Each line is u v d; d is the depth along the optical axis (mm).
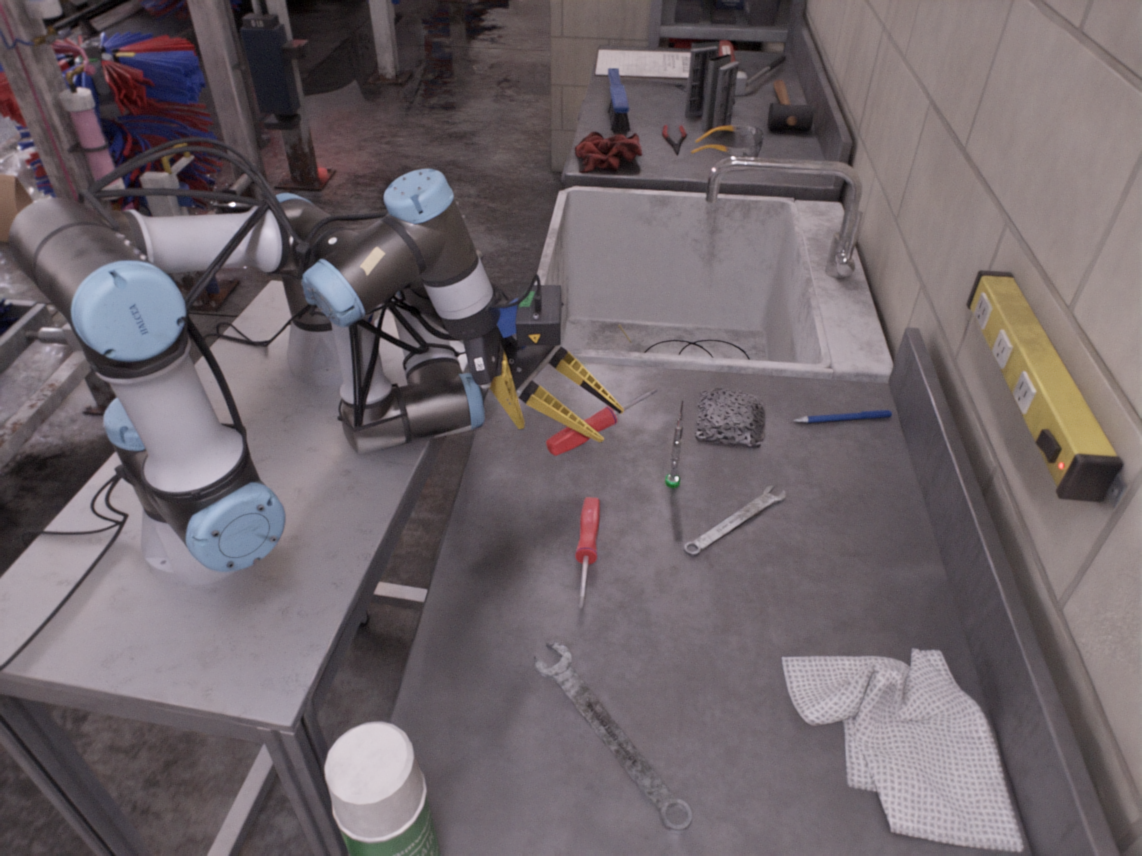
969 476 960
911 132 1365
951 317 1128
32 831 1620
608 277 1941
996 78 1037
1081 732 742
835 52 2006
